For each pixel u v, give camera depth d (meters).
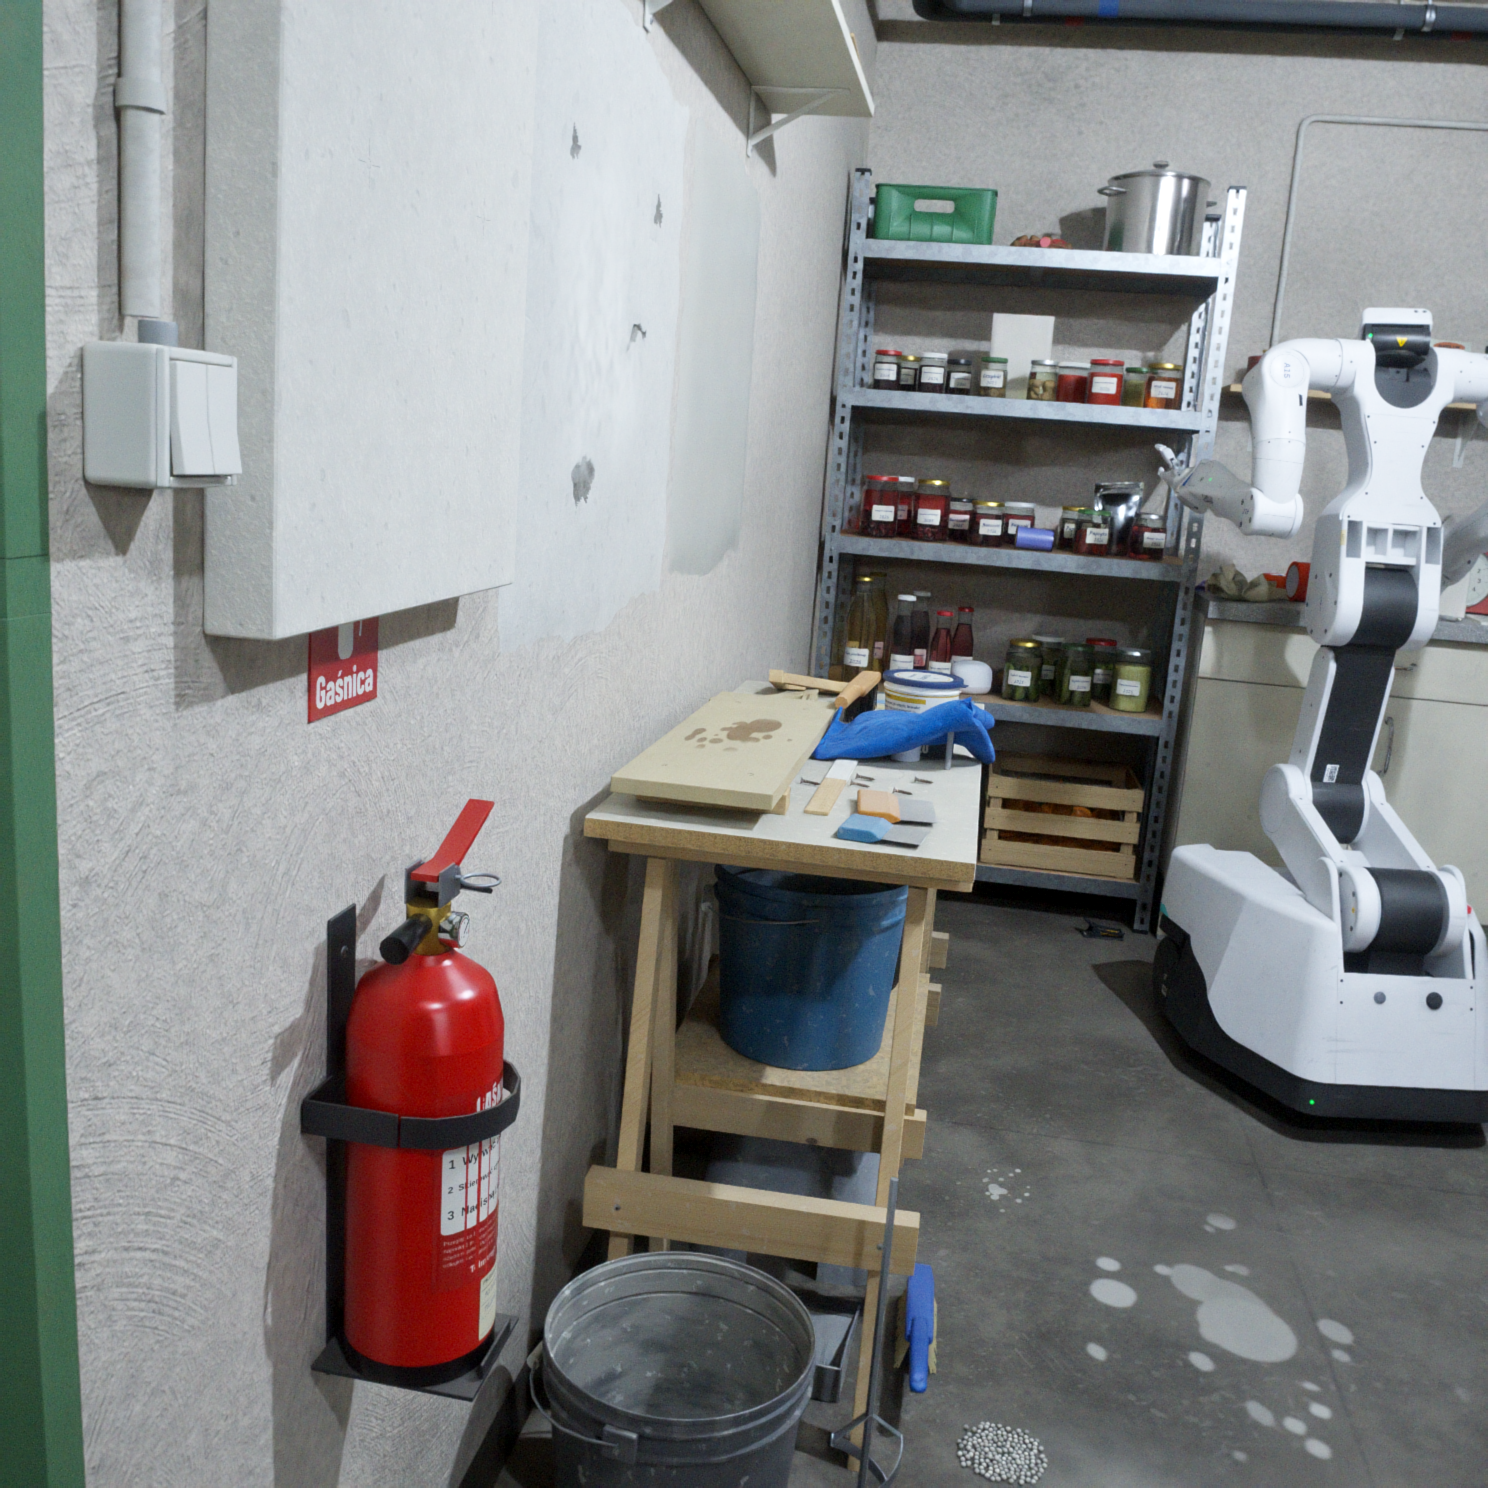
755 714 1.923
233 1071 0.843
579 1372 1.467
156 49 0.630
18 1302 0.673
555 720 1.430
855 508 3.814
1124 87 3.523
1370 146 3.447
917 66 3.602
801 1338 1.425
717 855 1.587
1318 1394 1.740
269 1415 0.936
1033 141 3.586
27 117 0.579
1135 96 3.523
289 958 0.902
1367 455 2.579
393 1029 0.923
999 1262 1.993
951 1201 2.152
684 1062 1.845
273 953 0.879
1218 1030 2.597
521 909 1.383
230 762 0.803
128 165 0.634
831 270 3.185
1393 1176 2.322
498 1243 1.421
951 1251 2.013
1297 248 3.522
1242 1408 1.705
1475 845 3.223
